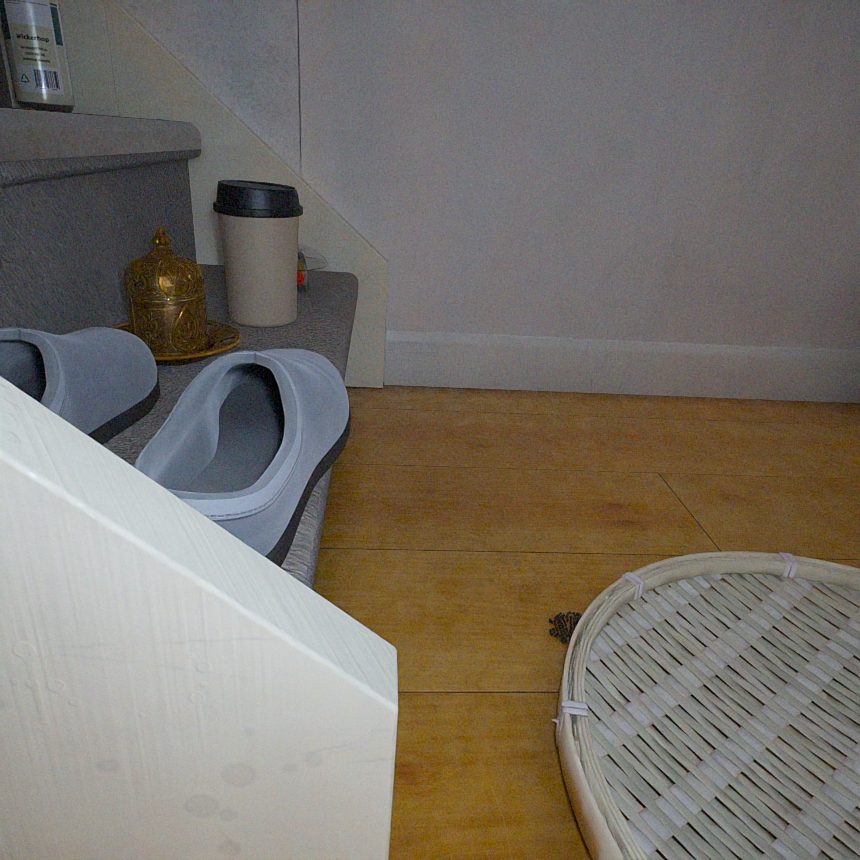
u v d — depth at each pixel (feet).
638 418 3.471
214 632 0.705
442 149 3.228
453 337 3.605
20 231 1.678
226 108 3.014
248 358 1.274
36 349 1.534
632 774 1.415
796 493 2.811
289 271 2.311
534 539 2.354
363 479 2.674
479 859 1.306
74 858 0.840
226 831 0.838
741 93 3.208
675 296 3.611
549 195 3.348
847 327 3.749
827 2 3.073
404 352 3.611
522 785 1.459
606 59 3.110
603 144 3.264
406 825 1.358
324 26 2.986
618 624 1.811
